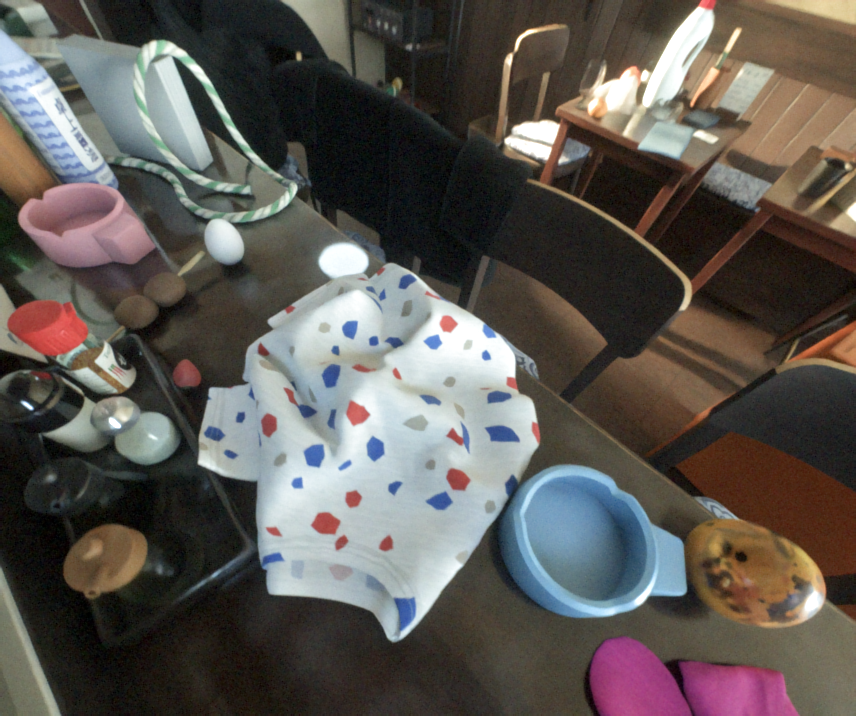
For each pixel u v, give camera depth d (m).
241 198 0.512
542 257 0.640
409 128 0.646
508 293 1.840
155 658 0.241
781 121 1.577
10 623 0.190
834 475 0.496
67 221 0.450
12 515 0.241
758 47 1.492
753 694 0.243
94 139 0.565
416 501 0.295
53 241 0.393
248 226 0.481
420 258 0.830
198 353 0.371
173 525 0.279
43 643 0.194
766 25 1.446
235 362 0.368
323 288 0.423
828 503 0.950
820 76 1.426
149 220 0.475
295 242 0.471
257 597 0.263
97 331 0.377
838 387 0.425
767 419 0.491
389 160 0.730
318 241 0.475
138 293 0.408
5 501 0.245
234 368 0.364
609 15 1.767
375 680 0.243
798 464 0.969
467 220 0.628
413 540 0.272
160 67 0.438
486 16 2.145
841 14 1.326
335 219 1.003
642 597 0.241
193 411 0.337
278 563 0.262
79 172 0.457
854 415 0.439
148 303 0.375
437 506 0.288
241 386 0.343
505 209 0.589
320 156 0.823
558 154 1.485
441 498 0.289
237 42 0.807
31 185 0.425
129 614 0.248
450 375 0.366
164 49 0.436
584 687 0.248
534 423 0.323
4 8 0.727
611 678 0.248
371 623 0.259
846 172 1.045
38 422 0.251
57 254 0.407
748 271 1.694
